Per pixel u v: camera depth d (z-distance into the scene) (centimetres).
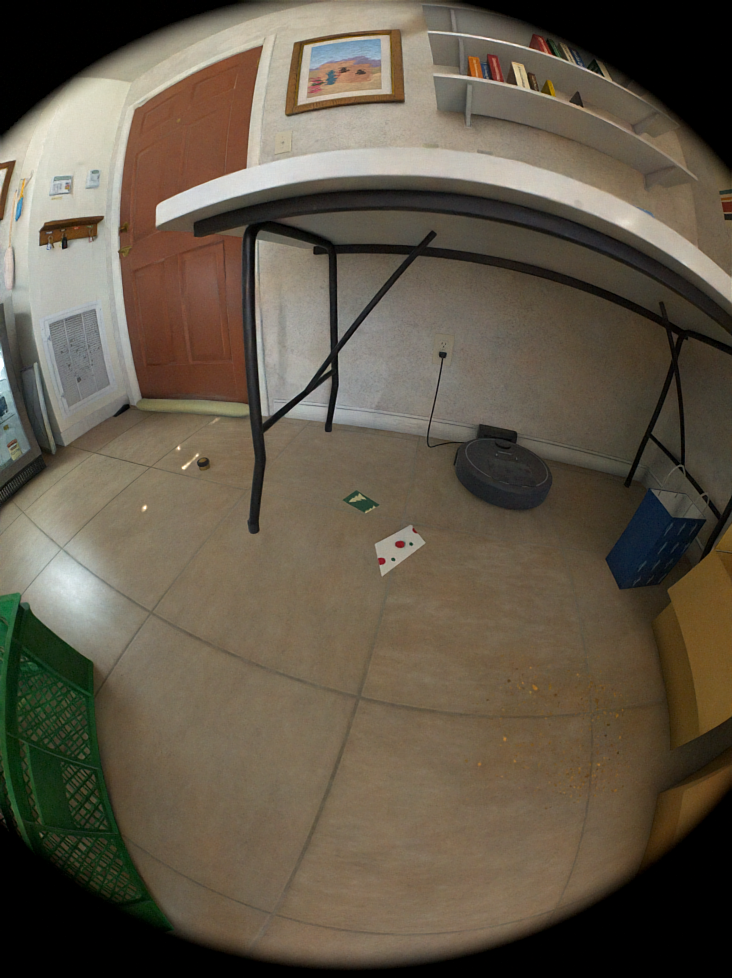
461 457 88.7
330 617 55.2
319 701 41.3
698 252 11.2
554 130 31.6
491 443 96.4
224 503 82.2
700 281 14.4
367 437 115.5
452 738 34.9
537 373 91.1
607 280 46.4
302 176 24.4
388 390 111.9
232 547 68.9
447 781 28.7
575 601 54.3
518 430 105.1
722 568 24.8
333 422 125.2
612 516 77.7
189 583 59.2
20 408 74.7
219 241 90.6
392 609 56.8
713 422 49.1
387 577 63.4
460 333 92.3
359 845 20.1
